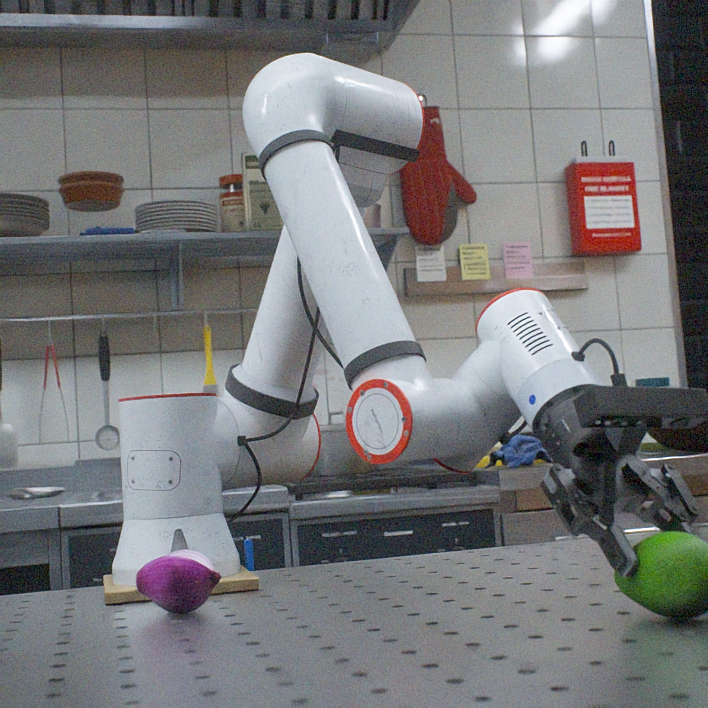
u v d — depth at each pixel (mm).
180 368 2554
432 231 2671
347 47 2591
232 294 2599
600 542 858
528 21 2840
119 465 2448
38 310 2498
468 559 1316
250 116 1110
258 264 2620
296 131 1079
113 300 2537
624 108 2876
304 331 1269
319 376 2624
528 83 2824
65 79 2566
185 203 2361
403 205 2674
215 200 2613
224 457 1235
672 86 2915
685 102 2915
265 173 1100
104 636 942
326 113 1131
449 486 2215
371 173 1217
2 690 749
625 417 858
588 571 1139
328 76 1135
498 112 2795
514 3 2837
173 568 1015
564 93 2841
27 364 2481
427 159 2701
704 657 702
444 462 1065
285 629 914
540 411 955
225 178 2518
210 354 2470
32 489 2274
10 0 2409
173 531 1177
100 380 2512
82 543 1806
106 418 2410
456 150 2760
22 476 2432
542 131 2816
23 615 1102
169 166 2598
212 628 945
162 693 706
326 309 1030
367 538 1910
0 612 1135
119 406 1226
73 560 1801
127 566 1178
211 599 1124
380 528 1917
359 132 1176
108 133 2575
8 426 2371
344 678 713
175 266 2549
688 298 2860
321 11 2570
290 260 1251
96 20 2460
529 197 2789
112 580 1212
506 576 1144
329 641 847
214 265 2596
